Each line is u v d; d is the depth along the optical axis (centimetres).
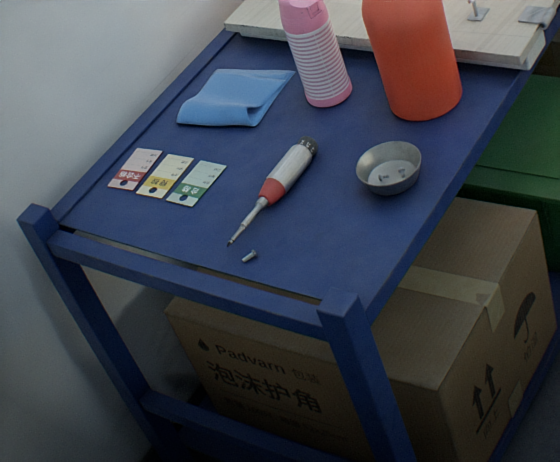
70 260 159.9
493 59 158.5
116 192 165.2
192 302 181.4
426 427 159.5
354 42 172.9
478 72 163.0
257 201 150.1
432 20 149.4
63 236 160.8
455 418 157.4
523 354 177.1
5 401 168.4
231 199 155.9
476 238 174.1
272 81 176.1
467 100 158.4
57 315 176.5
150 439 188.9
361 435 172.1
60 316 177.1
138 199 162.2
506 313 168.6
